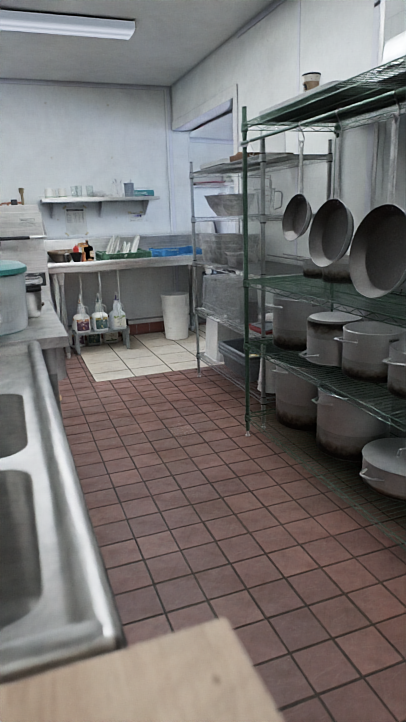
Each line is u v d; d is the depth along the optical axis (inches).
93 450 118.20
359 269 73.01
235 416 134.96
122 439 123.49
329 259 80.31
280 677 58.80
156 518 90.67
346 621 66.45
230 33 152.88
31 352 64.16
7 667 18.98
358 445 95.10
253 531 86.04
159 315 235.05
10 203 197.58
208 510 92.54
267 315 144.26
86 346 215.04
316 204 124.83
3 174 199.43
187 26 145.94
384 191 102.15
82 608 21.72
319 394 98.89
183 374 172.62
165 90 212.04
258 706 16.91
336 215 79.34
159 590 73.19
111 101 206.28
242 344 154.07
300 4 120.66
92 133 206.75
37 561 38.42
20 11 130.63
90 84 201.98
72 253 190.36
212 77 172.62
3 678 18.90
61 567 26.14
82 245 201.93
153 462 111.37
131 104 209.12
